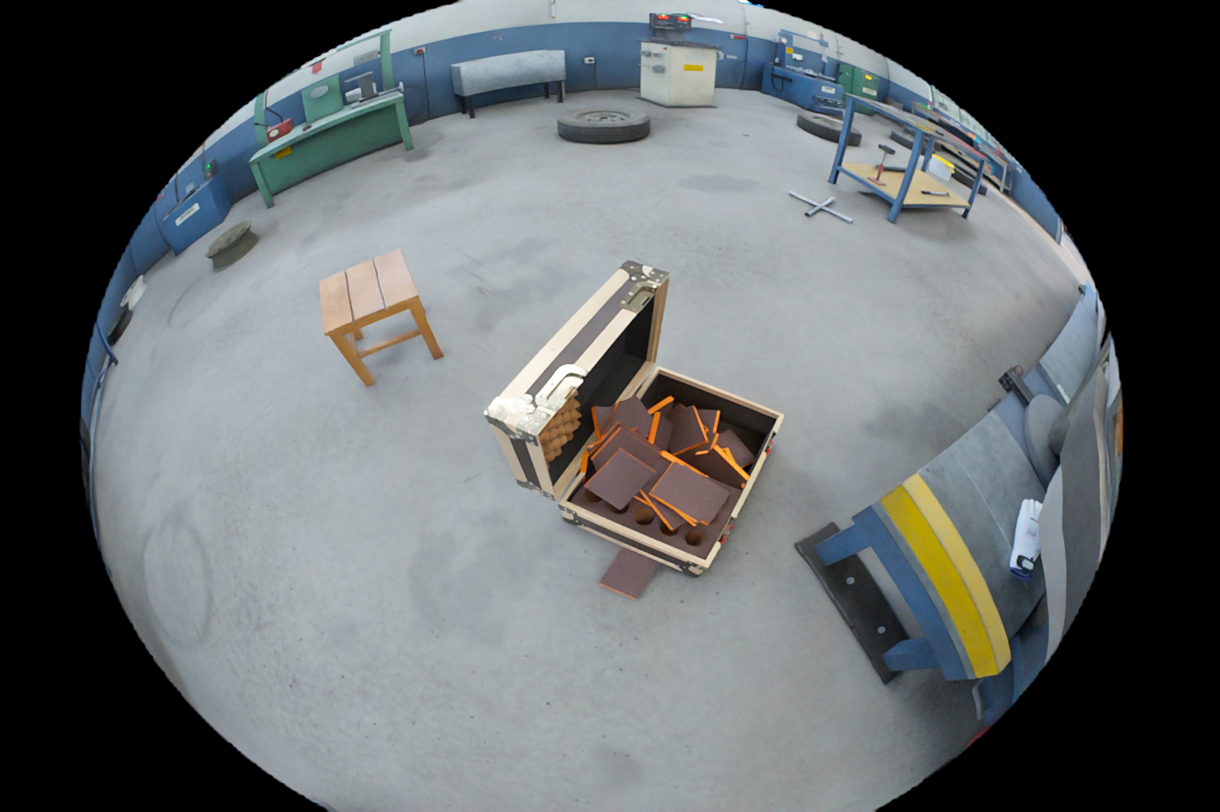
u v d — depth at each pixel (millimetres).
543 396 788
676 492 996
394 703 924
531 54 2487
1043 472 758
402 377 1469
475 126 2868
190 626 942
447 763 830
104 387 1605
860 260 1820
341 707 894
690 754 858
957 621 595
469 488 1261
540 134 2634
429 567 1140
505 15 2048
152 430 1384
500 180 2202
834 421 1359
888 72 3279
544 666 1005
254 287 1839
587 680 985
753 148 2530
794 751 831
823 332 1558
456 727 899
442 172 2333
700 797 769
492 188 2149
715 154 2414
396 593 1097
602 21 2478
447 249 1843
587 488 1034
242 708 802
